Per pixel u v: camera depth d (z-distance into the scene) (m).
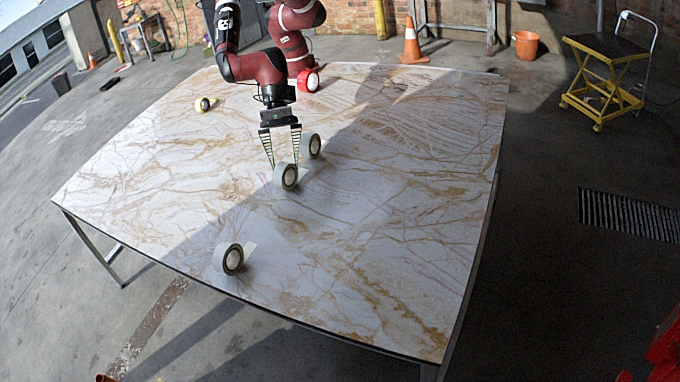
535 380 1.217
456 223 0.936
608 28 2.871
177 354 1.527
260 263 0.932
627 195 1.814
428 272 0.841
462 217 0.948
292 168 1.107
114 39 5.833
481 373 1.297
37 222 2.559
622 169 1.981
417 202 1.012
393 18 4.006
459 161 1.114
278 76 1.038
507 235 1.782
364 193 1.069
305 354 1.483
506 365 1.297
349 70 1.729
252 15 4.591
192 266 0.954
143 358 1.514
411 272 0.849
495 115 1.280
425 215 0.973
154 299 1.787
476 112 1.308
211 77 2.014
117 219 1.163
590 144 2.210
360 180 1.113
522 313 1.454
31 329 1.655
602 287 1.439
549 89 2.820
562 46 3.310
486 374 1.289
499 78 1.499
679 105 2.483
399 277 0.844
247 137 1.403
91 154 3.285
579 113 2.504
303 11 1.355
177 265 0.963
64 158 3.426
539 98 2.719
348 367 1.415
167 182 1.274
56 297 1.856
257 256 0.951
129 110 3.942
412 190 1.050
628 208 1.780
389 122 1.327
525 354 1.312
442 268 0.843
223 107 1.654
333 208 1.042
